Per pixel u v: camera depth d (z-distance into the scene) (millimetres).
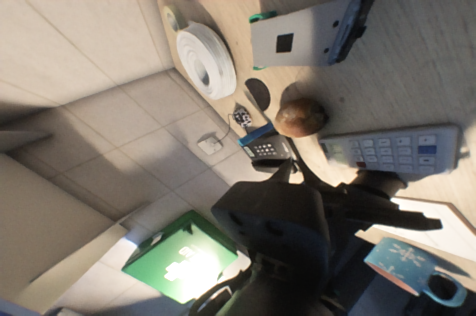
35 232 283
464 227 200
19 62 272
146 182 482
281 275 77
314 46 124
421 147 154
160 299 506
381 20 115
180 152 517
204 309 84
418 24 105
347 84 167
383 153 188
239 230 57
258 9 171
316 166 351
